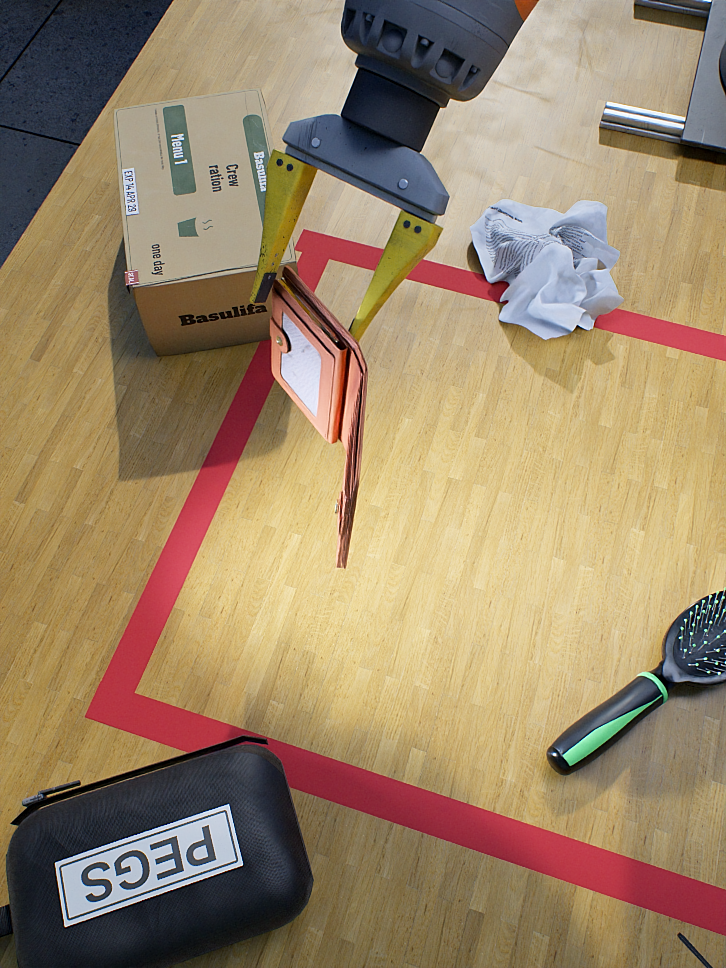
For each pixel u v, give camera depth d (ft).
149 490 2.486
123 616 2.318
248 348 2.702
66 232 2.932
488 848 2.042
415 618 2.299
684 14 3.372
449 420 2.570
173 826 1.881
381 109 1.666
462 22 1.546
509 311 2.698
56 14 7.838
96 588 2.355
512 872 2.018
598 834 2.051
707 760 2.122
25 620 2.318
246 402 2.611
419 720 2.179
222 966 1.944
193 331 2.599
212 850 1.856
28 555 2.403
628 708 2.087
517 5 1.580
